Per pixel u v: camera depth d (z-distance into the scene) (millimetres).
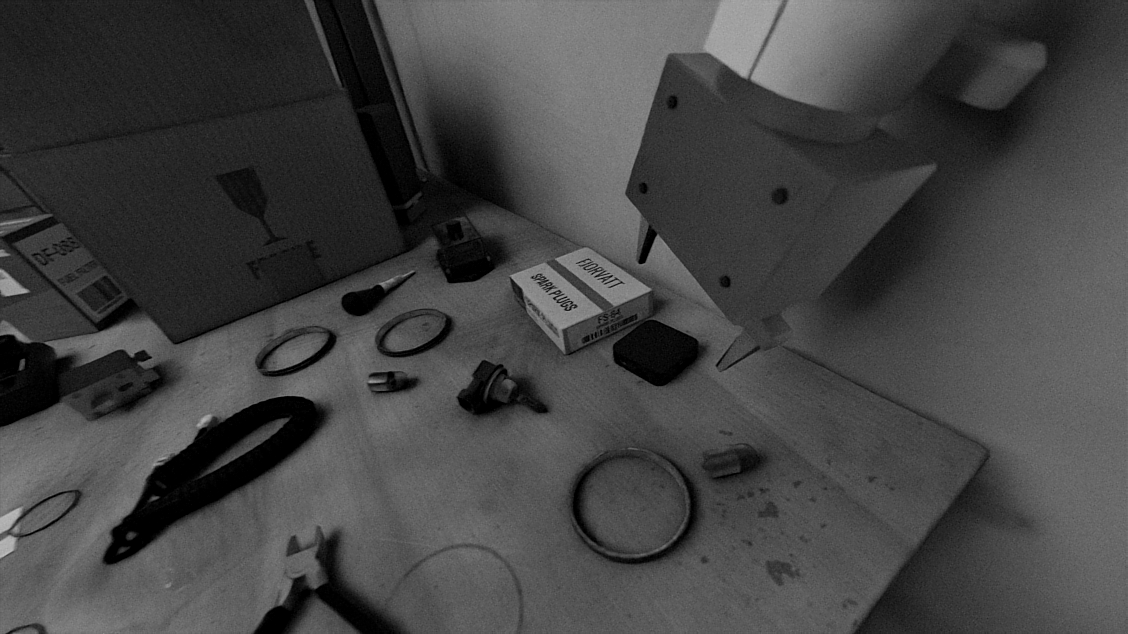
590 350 358
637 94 382
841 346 327
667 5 321
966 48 165
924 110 228
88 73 348
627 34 362
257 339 443
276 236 470
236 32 385
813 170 154
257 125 422
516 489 262
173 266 429
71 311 485
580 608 206
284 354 414
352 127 471
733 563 213
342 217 503
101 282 516
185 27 366
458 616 210
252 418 331
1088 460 239
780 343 227
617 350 334
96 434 357
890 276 277
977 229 232
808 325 343
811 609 193
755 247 186
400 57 819
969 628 347
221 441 318
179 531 271
